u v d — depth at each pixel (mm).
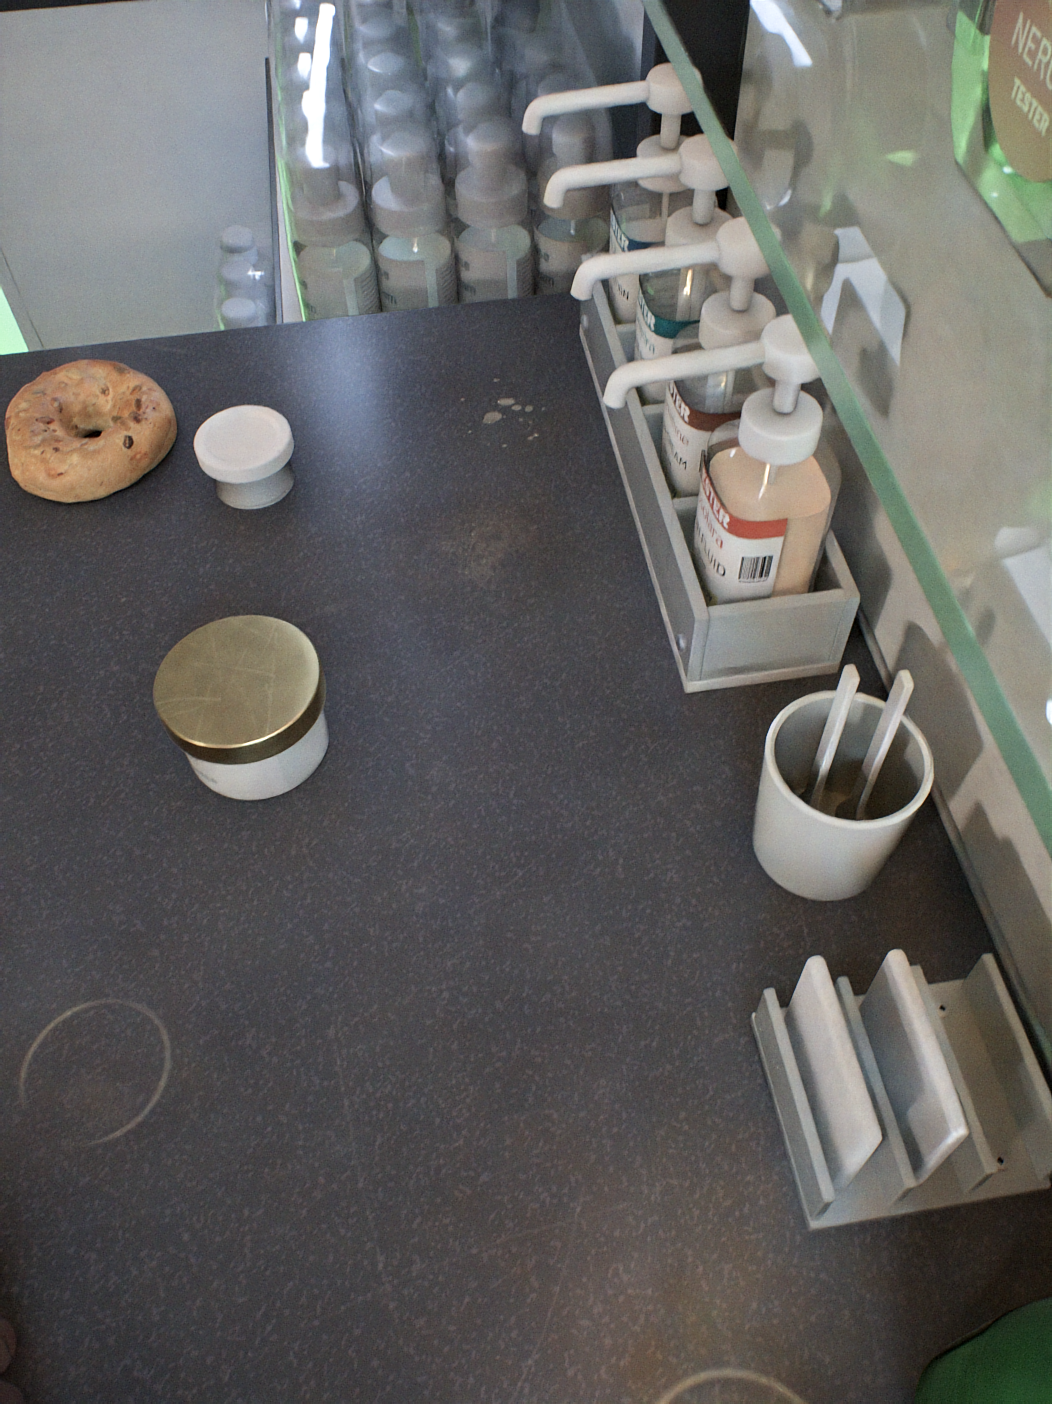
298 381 633
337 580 546
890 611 495
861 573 522
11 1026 420
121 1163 391
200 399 625
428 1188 384
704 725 493
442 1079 406
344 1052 412
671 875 451
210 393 628
